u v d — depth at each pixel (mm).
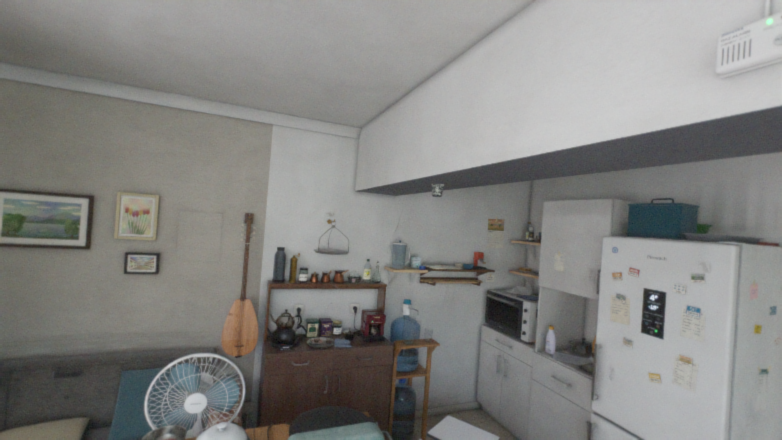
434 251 3399
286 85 2168
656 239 2060
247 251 2640
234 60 1865
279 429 1688
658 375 1931
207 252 2644
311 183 2934
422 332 3363
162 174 2524
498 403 3296
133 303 2470
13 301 2226
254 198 2765
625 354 2106
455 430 2087
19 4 1476
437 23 1388
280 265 2726
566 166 1303
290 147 2864
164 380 2247
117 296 2434
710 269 1755
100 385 2215
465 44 1530
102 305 2402
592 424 2222
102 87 2356
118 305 2437
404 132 2165
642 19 864
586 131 986
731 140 844
